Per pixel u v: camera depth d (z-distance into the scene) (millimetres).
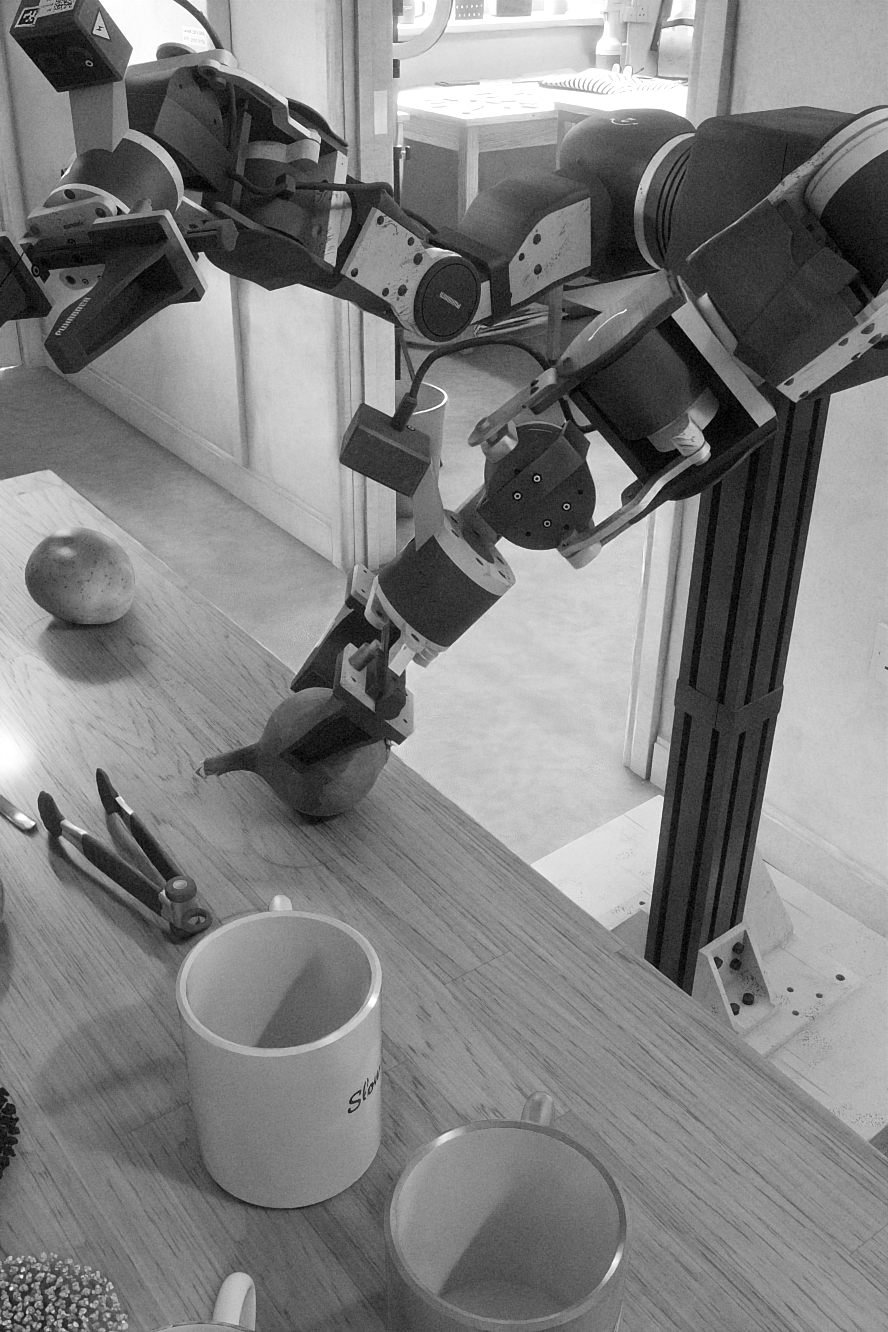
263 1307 506
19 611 981
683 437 638
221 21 2724
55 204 659
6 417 3847
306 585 2959
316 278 798
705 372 645
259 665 918
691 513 2071
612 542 3167
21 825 758
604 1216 453
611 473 3531
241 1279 420
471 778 2338
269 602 2889
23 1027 628
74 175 655
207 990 552
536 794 2299
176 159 707
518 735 2456
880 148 591
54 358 605
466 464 3572
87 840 715
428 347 4449
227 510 3300
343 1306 507
